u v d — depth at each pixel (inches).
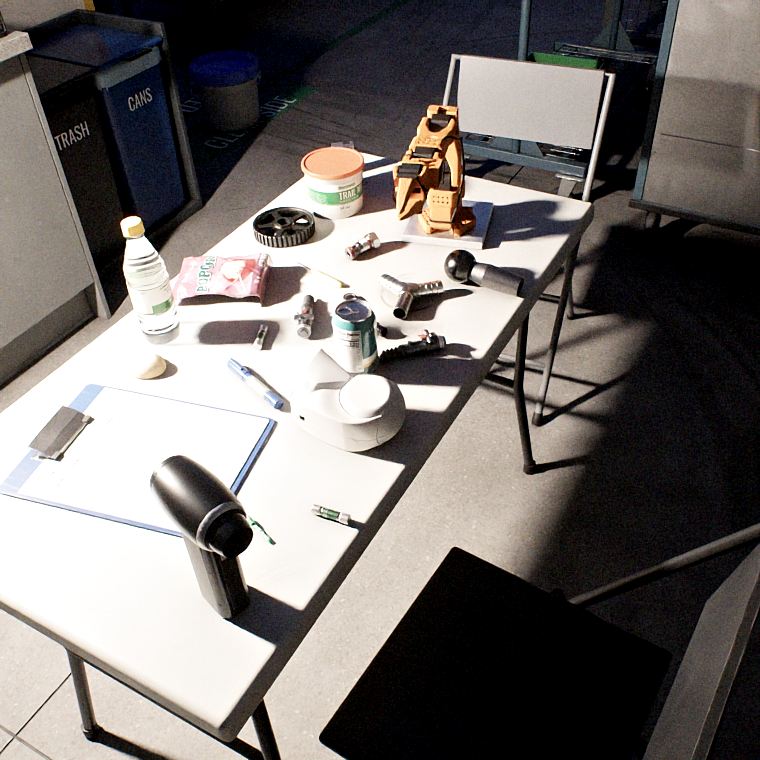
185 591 38.19
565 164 113.92
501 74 83.14
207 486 32.37
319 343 51.91
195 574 36.62
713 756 59.86
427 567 73.39
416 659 47.69
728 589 39.46
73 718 63.95
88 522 41.56
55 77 97.08
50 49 104.62
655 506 77.64
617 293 103.85
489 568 52.29
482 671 46.97
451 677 46.76
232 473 43.47
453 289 55.83
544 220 62.25
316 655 67.24
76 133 100.17
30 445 44.80
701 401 88.29
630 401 88.71
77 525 41.44
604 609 69.46
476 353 50.55
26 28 106.74
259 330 52.56
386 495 42.25
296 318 52.19
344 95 155.64
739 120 94.02
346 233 61.92
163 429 46.23
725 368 92.20
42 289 93.01
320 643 68.06
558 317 83.85
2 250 86.71
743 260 108.38
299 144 140.23
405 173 45.70
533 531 75.97
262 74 165.44
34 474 43.97
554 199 64.61
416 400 47.52
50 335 99.43
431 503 78.98
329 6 197.33
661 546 74.14
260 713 43.70
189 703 34.08
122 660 35.65
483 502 78.82
